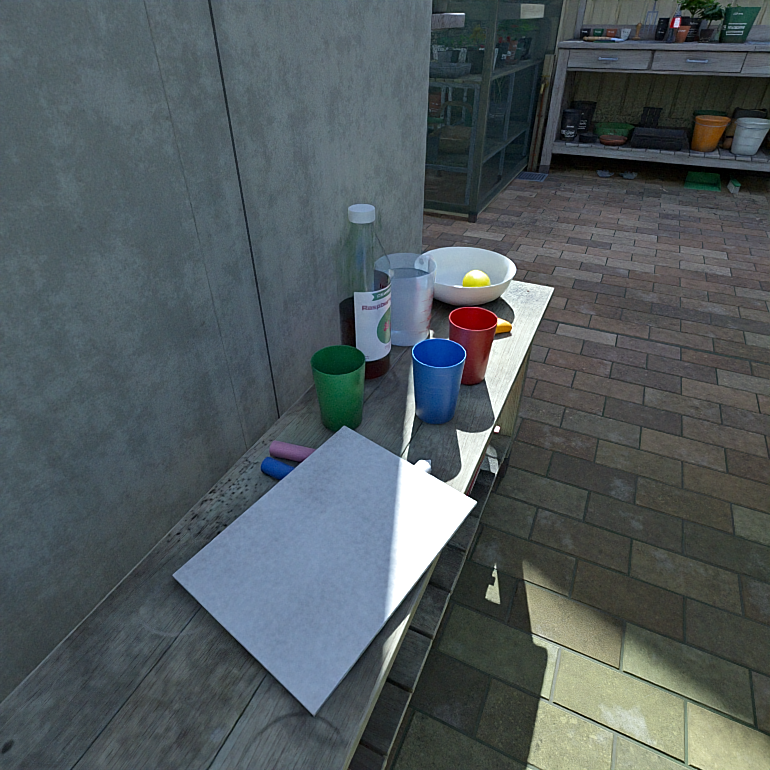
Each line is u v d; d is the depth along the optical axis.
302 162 0.847
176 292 0.666
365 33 0.924
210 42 0.616
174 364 0.695
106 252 0.559
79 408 0.578
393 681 0.841
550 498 1.355
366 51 0.942
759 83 3.719
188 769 0.409
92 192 0.528
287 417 0.763
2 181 0.450
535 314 1.022
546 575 1.170
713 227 3.052
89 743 0.424
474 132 2.948
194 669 0.471
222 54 0.637
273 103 0.746
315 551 0.551
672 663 1.012
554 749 0.895
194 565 0.542
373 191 1.111
